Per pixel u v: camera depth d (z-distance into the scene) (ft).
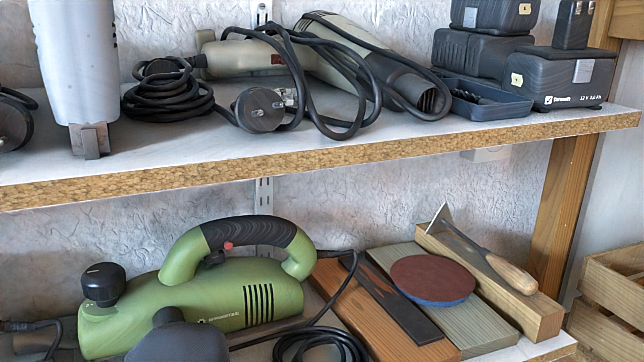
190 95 1.463
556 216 2.850
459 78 1.986
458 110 1.662
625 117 1.800
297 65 1.454
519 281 2.265
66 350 2.070
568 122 1.685
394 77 1.616
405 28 2.472
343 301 2.324
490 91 1.841
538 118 1.678
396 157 1.438
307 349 2.084
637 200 3.496
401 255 2.730
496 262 2.395
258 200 2.430
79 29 1.091
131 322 1.898
